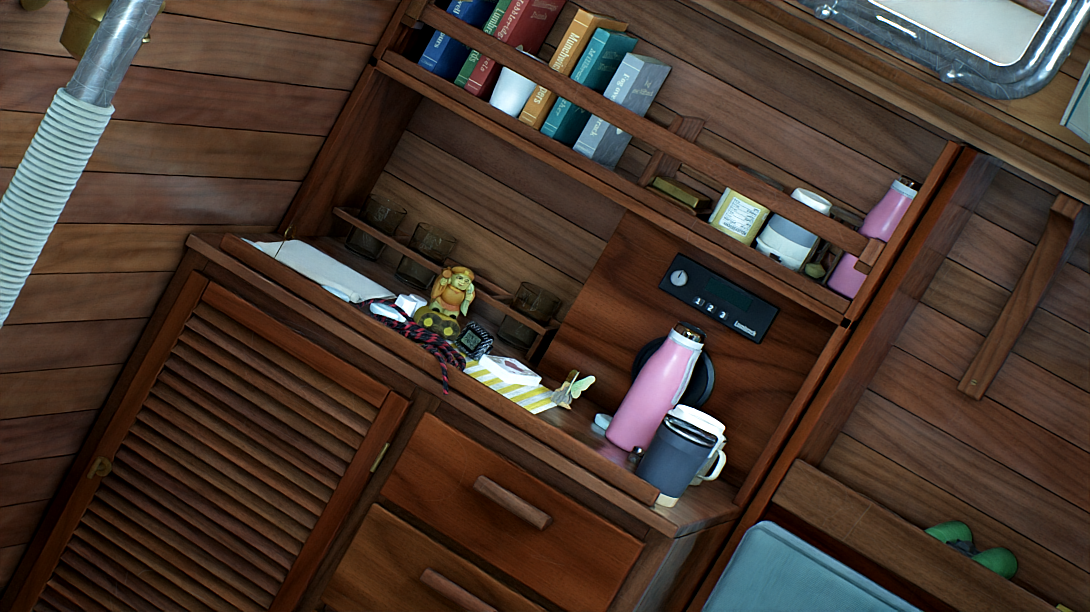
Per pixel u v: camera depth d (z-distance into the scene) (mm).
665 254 4188
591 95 4138
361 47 4245
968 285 4121
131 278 4023
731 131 4284
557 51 4210
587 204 4387
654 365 4011
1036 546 4074
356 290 4204
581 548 3823
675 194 4192
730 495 4070
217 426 4081
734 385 4139
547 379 4246
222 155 4048
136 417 4137
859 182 4195
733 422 4140
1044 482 4070
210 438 4087
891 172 4173
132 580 4145
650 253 4199
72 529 4184
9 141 3506
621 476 3798
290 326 4035
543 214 4420
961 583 3912
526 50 4353
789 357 4102
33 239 2250
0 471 4017
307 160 4312
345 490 3982
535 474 3875
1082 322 4047
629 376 4212
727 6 4117
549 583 3843
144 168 3862
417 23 4262
